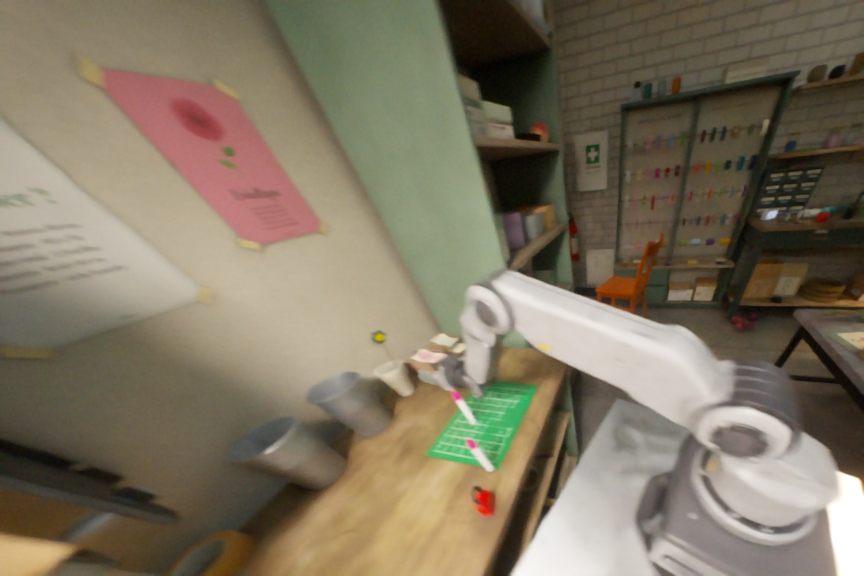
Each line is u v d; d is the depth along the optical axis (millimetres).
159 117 409
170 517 300
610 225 2732
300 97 574
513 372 833
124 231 392
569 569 428
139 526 433
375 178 668
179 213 439
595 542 454
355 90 545
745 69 1693
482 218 672
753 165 2009
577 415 1806
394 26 464
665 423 638
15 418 334
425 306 984
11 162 316
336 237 672
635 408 686
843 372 1151
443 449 620
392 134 587
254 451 510
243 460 448
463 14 665
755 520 246
